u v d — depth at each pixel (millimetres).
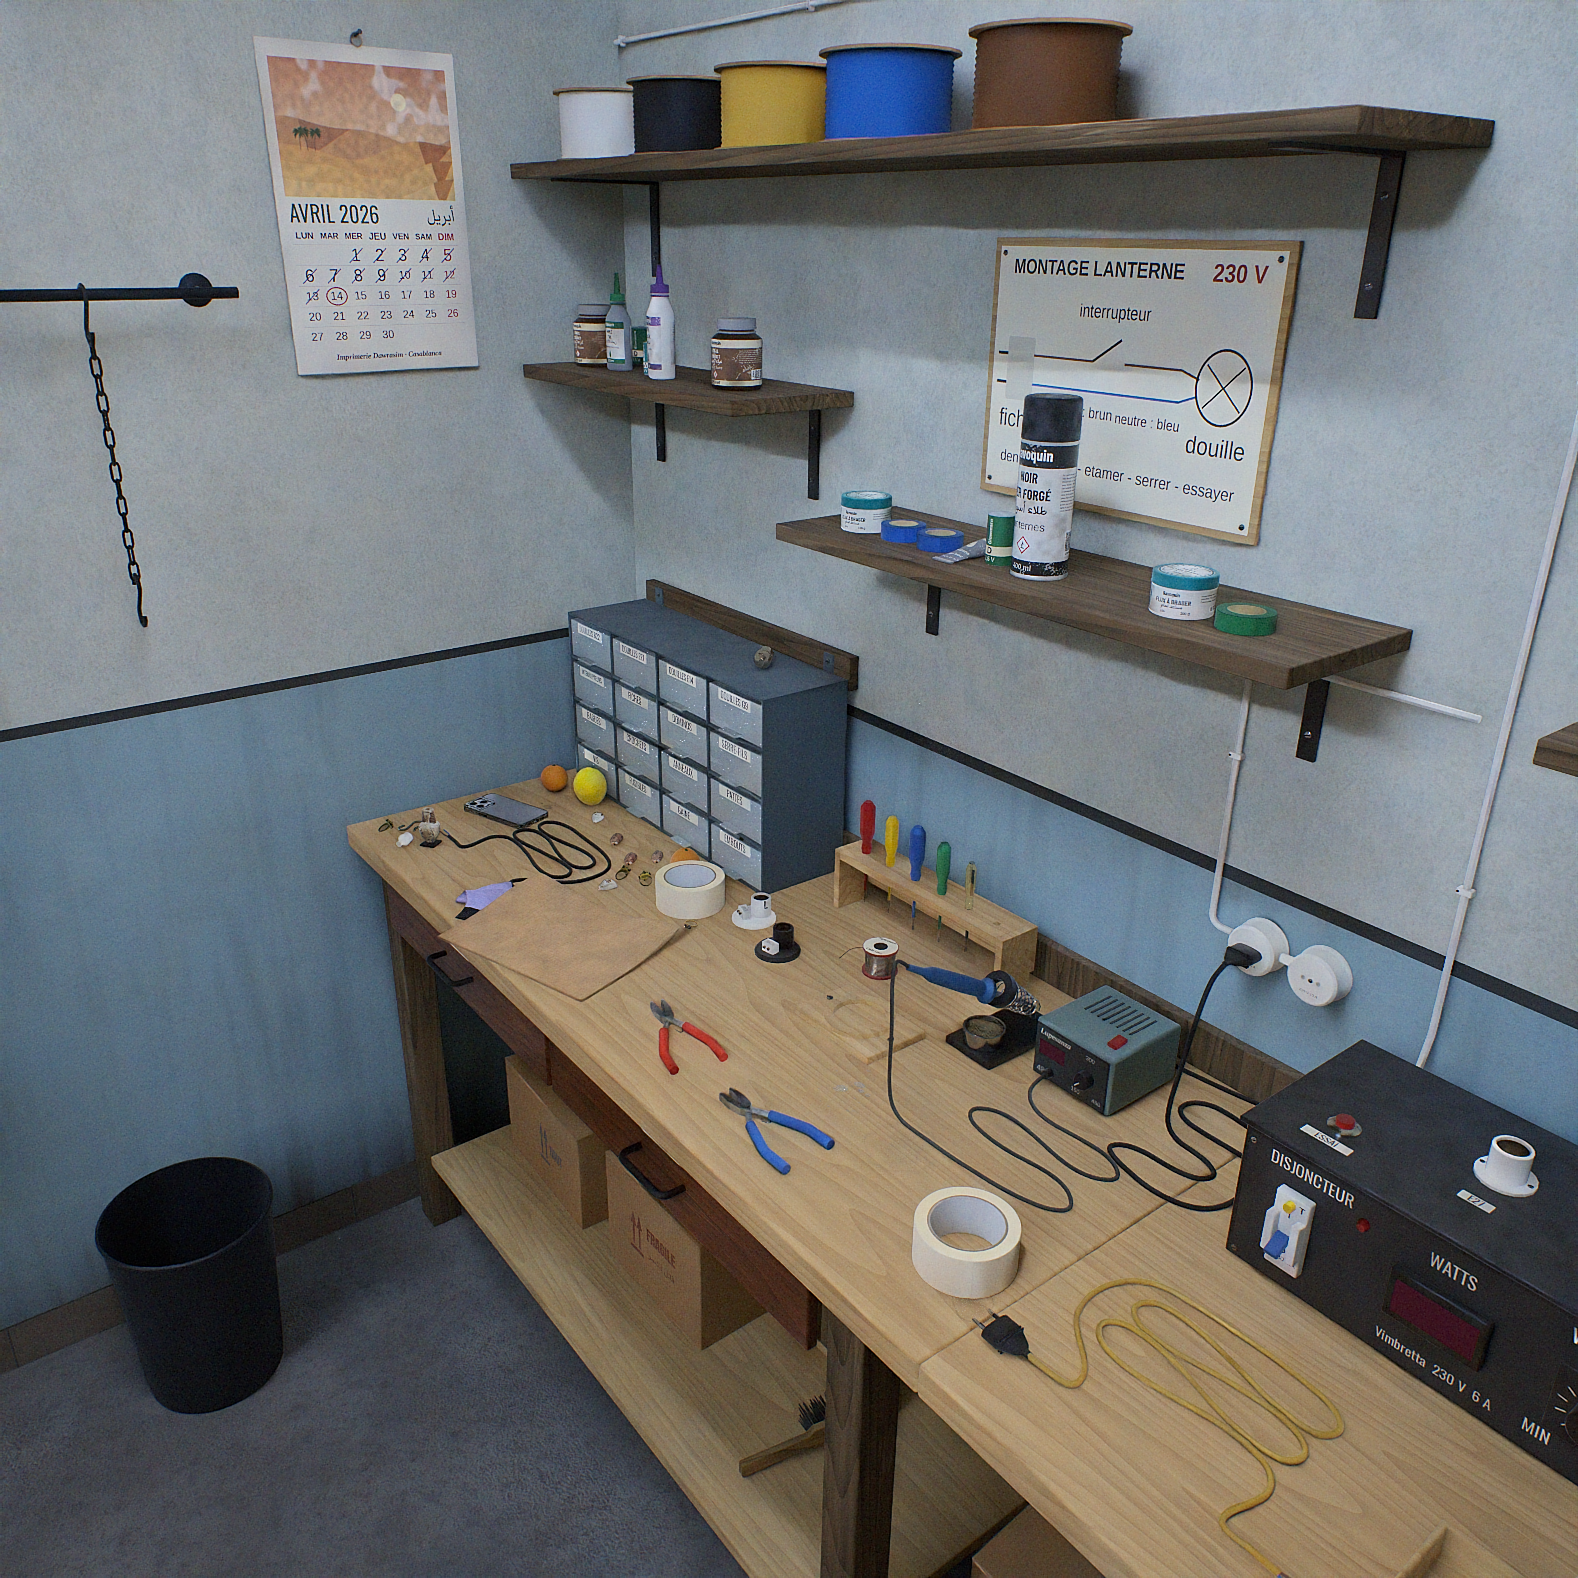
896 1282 1304
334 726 2239
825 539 1675
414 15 1962
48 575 1900
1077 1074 1542
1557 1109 1306
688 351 2205
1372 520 1320
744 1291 2107
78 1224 2241
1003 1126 1535
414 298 2084
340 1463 2086
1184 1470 1109
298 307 1982
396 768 2335
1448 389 1231
